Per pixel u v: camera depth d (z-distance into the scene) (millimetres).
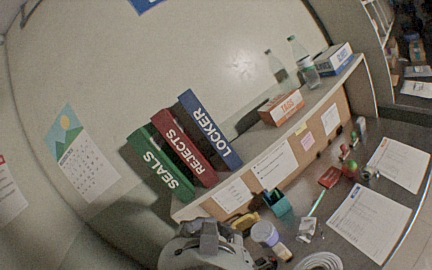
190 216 464
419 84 211
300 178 645
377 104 508
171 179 382
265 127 507
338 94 637
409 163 205
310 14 562
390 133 373
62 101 454
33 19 271
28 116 405
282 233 468
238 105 587
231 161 400
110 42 457
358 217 291
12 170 242
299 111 440
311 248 337
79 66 446
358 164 448
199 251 92
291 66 595
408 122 309
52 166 484
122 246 625
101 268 419
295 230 443
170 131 360
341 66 443
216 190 393
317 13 540
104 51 459
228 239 156
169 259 91
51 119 452
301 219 461
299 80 613
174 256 94
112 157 540
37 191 364
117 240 613
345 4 346
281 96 483
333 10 437
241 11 516
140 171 570
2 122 232
